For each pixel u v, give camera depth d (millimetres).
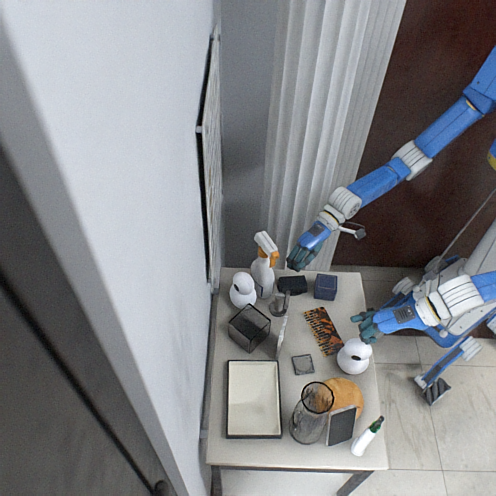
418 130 1695
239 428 1083
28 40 188
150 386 475
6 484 233
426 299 972
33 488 265
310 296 1317
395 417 1916
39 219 255
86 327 339
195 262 866
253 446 1066
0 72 186
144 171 411
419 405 1949
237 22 1281
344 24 954
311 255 1240
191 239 788
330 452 1062
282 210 1394
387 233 2162
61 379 302
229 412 1105
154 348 490
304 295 1319
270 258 1152
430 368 1854
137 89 373
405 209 2030
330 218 1255
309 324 1263
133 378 438
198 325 972
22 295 239
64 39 224
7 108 200
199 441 1106
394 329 987
